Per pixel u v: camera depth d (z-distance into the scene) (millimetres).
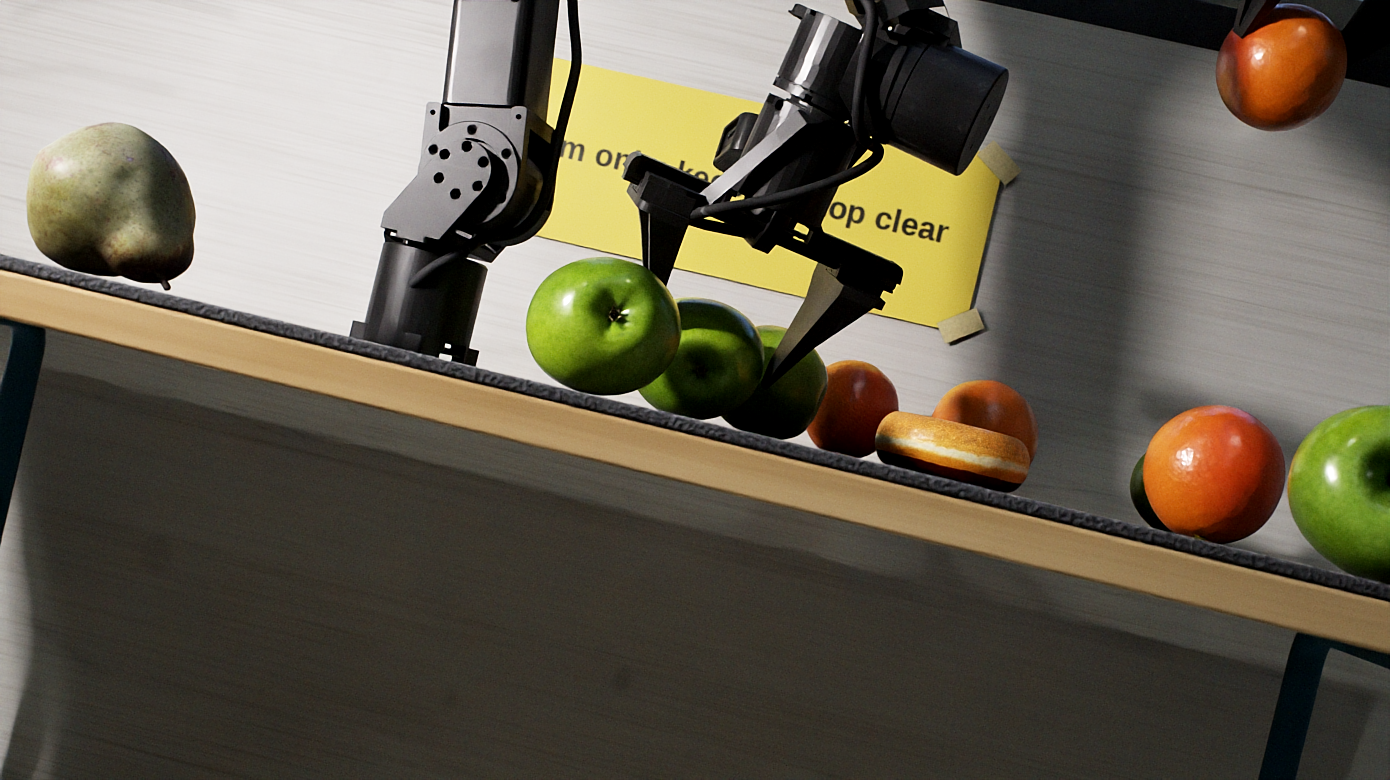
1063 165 1202
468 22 833
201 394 1250
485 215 820
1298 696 1070
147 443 1252
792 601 1209
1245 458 766
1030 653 1194
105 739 1249
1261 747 1178
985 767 1194
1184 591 531
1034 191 1203
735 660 1211
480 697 1226
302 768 1235
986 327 1203
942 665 1199
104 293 566
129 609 1250
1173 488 778
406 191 821
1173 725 1184
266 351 558
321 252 1245
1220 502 767
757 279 1213
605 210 1224
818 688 1205
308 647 1238
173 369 1252
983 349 1203
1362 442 589
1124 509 1191
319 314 1244
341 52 1249
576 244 1225
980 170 1202
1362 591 528
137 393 1254
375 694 1232
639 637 1217
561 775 1219
